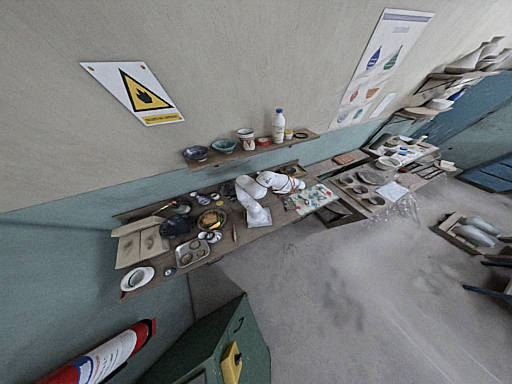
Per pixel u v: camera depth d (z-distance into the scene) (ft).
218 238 2.302
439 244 4.810
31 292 1.602
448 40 2.450
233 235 2.473
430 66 2.881
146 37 1.014
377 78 2.468
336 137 3.759
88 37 0.913
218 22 1.104
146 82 1.207
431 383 2.780
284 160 3.574
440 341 3.187
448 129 6.206
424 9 1.766
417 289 3.889
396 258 4.476
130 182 2.042
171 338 2.691
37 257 1.790
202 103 1.562
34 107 1.063
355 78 2.237
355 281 4.020
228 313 2.775
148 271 2.006
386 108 3.588
